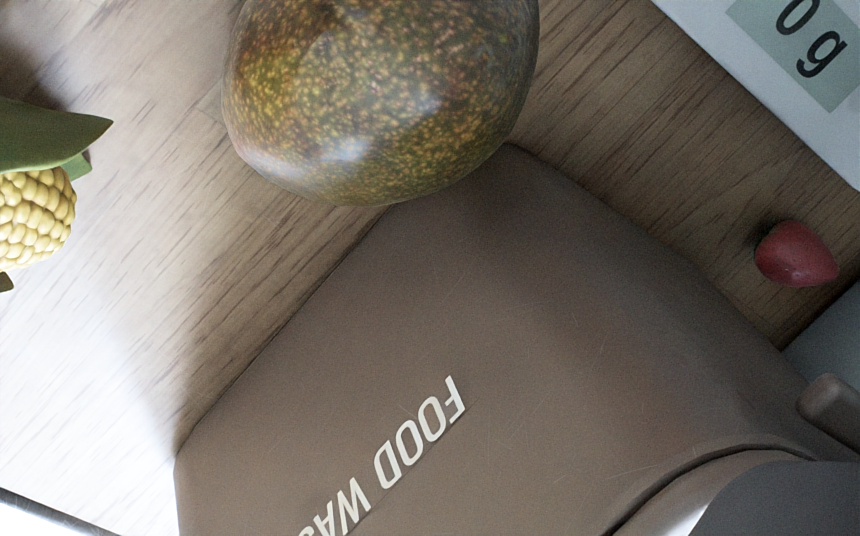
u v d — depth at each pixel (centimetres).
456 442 37.5
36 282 43.4
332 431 41.9
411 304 41.9
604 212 45.8
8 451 46.7
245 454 44.8
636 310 36.9
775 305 54.0
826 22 44.6
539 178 43.1
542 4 43.2
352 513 39.4
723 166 49.2
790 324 54.9
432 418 38.7
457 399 38.3
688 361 35.2
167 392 47.4
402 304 42.2
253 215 44.4
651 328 36.3
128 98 40.8
